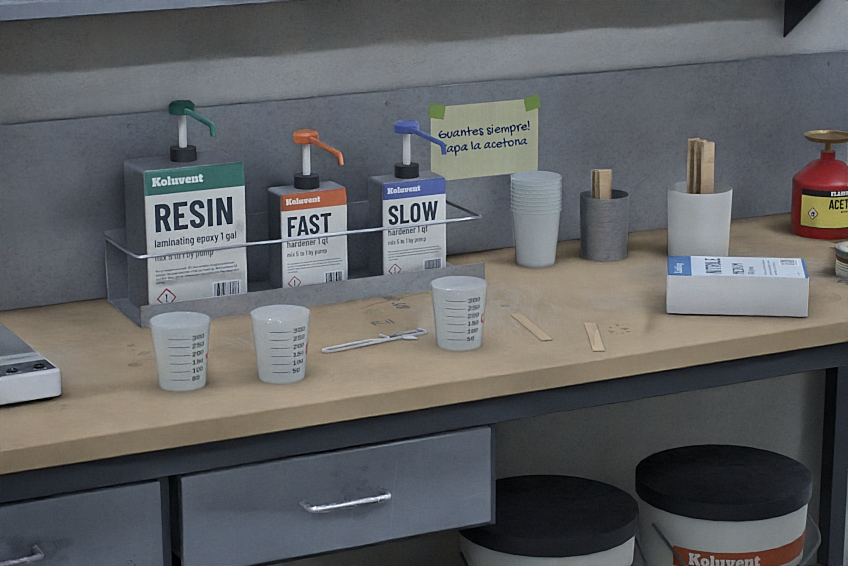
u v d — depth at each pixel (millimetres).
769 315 3360
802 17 3901
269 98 3547
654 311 3396
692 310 3371
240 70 3513
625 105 3840
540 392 3155
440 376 3072
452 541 3906
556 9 3745
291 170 3584
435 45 3658
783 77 3977
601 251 3703
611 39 3808
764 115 3978
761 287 3349
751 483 3655
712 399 4090
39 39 3354
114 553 2919
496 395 3087
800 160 4038
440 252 3589
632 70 3830
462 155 3718
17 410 2932
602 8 3785
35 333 3296
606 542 3456
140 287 3386
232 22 3488
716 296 3361
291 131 3567
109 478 2884
